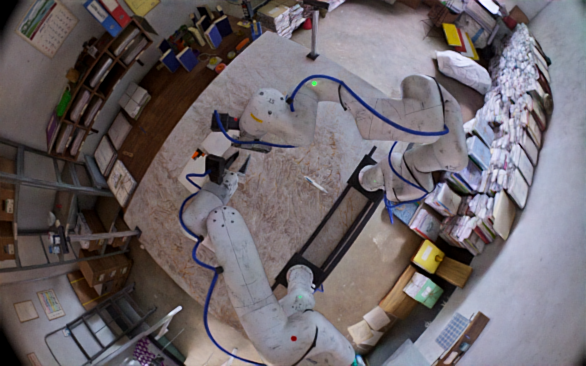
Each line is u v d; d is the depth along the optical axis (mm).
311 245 910
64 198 746
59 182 610
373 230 1780
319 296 1699
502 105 1428
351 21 2124
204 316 264
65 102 493
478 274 1140
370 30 2103
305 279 734
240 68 1035
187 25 1211
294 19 1856
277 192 942
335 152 966
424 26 2162
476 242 1261
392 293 1602
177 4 950
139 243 1747
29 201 439
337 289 1707
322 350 246
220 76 1030
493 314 729
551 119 791
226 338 1618
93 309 934
